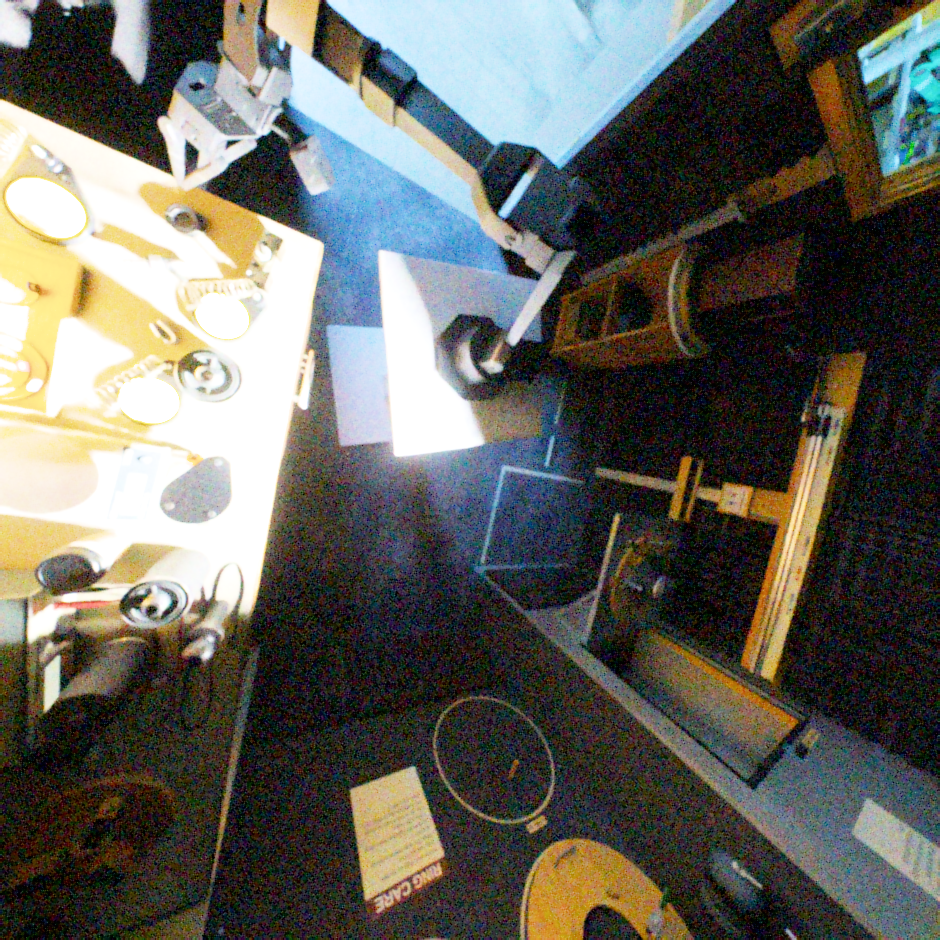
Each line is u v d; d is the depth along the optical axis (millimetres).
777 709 1074
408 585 1645
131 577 476
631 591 1273
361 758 950
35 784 448
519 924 655
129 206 418
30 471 379
